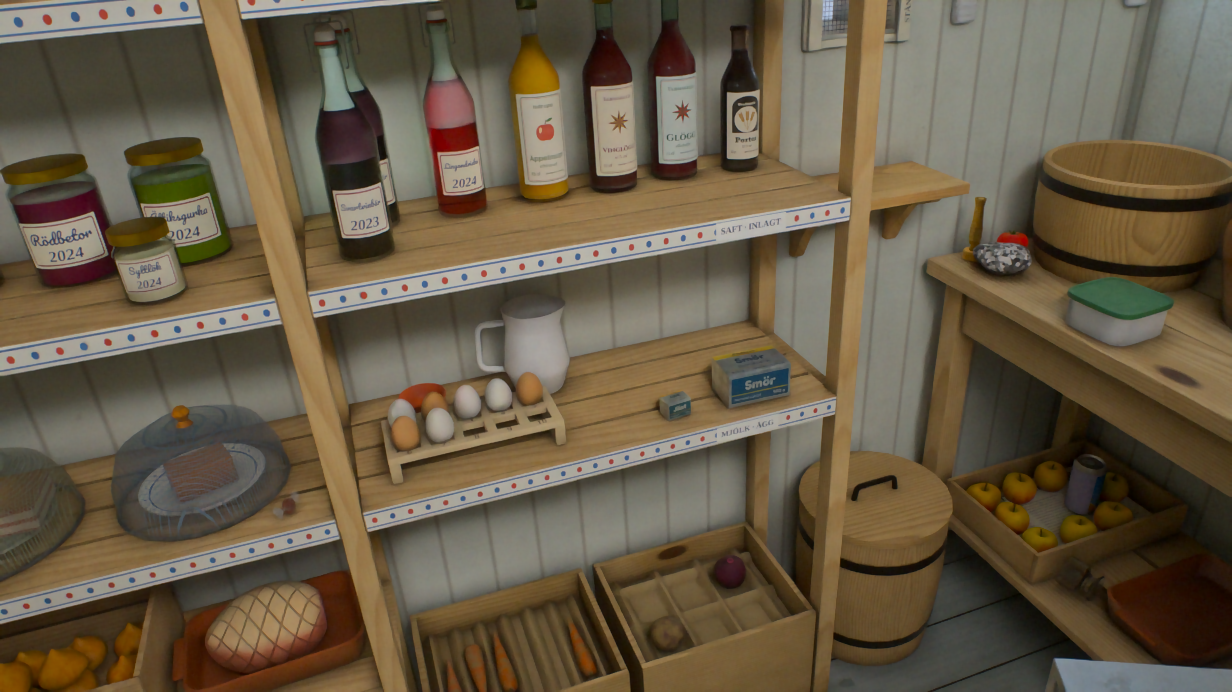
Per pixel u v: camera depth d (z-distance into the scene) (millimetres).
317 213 1300
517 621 1740
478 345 1417
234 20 875
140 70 1138
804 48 1443
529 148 1245
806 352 1750
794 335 1720
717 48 1403
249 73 901
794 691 1712
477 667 1600
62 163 1042
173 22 857
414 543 1625
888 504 1720
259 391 1391
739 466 1823
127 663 1329
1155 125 1709
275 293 1013
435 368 1482
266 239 982
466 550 1674
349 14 1196
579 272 1496
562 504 1706
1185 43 1612
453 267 1074
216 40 877
